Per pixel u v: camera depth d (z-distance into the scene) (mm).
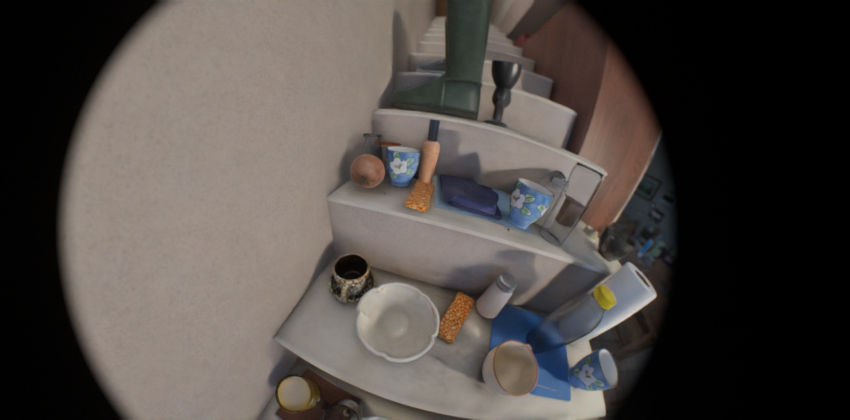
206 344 136
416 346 228
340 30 193
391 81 495
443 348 250
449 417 239
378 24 281
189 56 58
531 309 288
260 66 122
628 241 129
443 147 416
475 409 156
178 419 69
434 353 244
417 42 678
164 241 92
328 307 321
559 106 315
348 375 218
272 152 190
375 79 382
